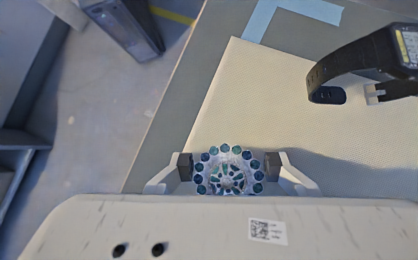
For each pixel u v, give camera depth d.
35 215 1.178
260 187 0.152
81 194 0.113
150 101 1.146
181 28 1.163
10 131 1.147
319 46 0.167
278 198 0.102
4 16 0.963
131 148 1.136
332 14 0.168
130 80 1.176
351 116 0.158
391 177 0.150
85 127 1.187
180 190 0.171
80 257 0.085
